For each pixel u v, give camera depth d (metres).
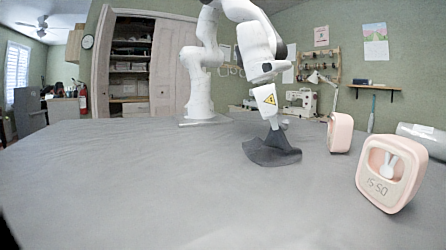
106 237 0.073
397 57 1.019
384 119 1.166
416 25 0.790
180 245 0.108
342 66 1.531
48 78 1.627
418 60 0.843
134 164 0.256
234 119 0.837
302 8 1.891
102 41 1.014
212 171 0.293
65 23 1.148
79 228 0.057
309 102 1.560
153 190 0.194
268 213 0.182
